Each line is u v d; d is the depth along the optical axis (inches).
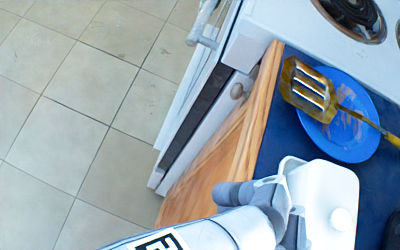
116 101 56.08
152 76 60.14
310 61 20.92
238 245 4.03
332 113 18.24
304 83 18.22
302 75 18.40
